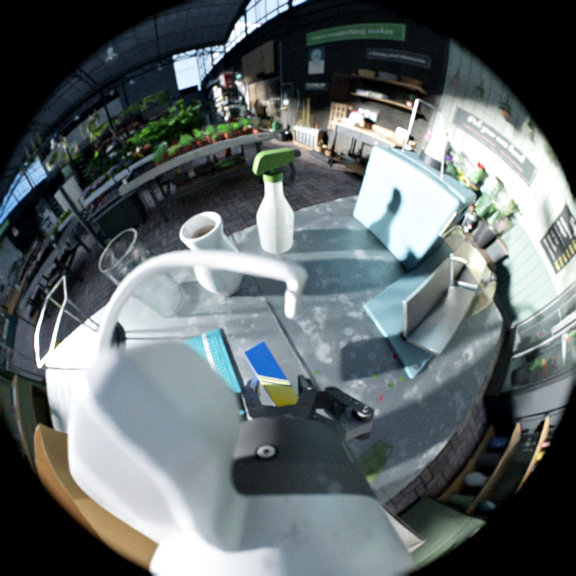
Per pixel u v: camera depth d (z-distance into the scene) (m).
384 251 0.447
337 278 0.404
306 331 0.346
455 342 0.308
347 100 1.702
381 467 0.197
